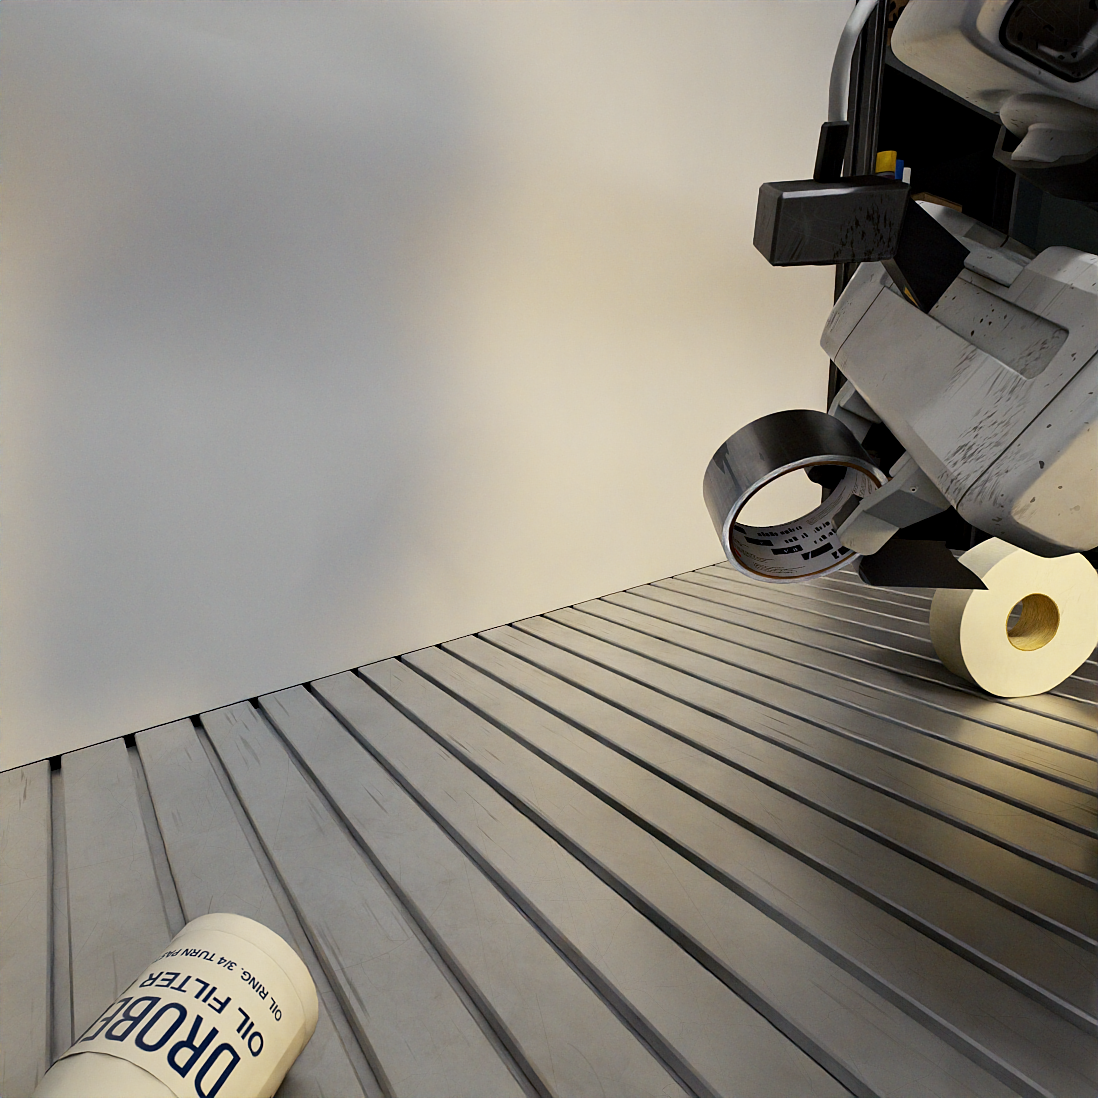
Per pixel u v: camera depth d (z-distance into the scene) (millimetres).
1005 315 220
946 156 2052
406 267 708
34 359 533
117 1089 222
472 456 795
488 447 807
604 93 834
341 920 380
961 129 1901
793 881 395
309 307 653
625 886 398
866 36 1122
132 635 603
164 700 628
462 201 737
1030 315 209
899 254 230
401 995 331
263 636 675
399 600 764
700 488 1072
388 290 700
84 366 552
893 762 515
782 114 1051
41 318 532
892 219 218
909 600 897
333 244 659
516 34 748
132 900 406
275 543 668
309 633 704
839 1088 281
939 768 505
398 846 440
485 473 810
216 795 509
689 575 1064
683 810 465
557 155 805
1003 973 336
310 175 637
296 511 675
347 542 714
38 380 536
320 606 707
